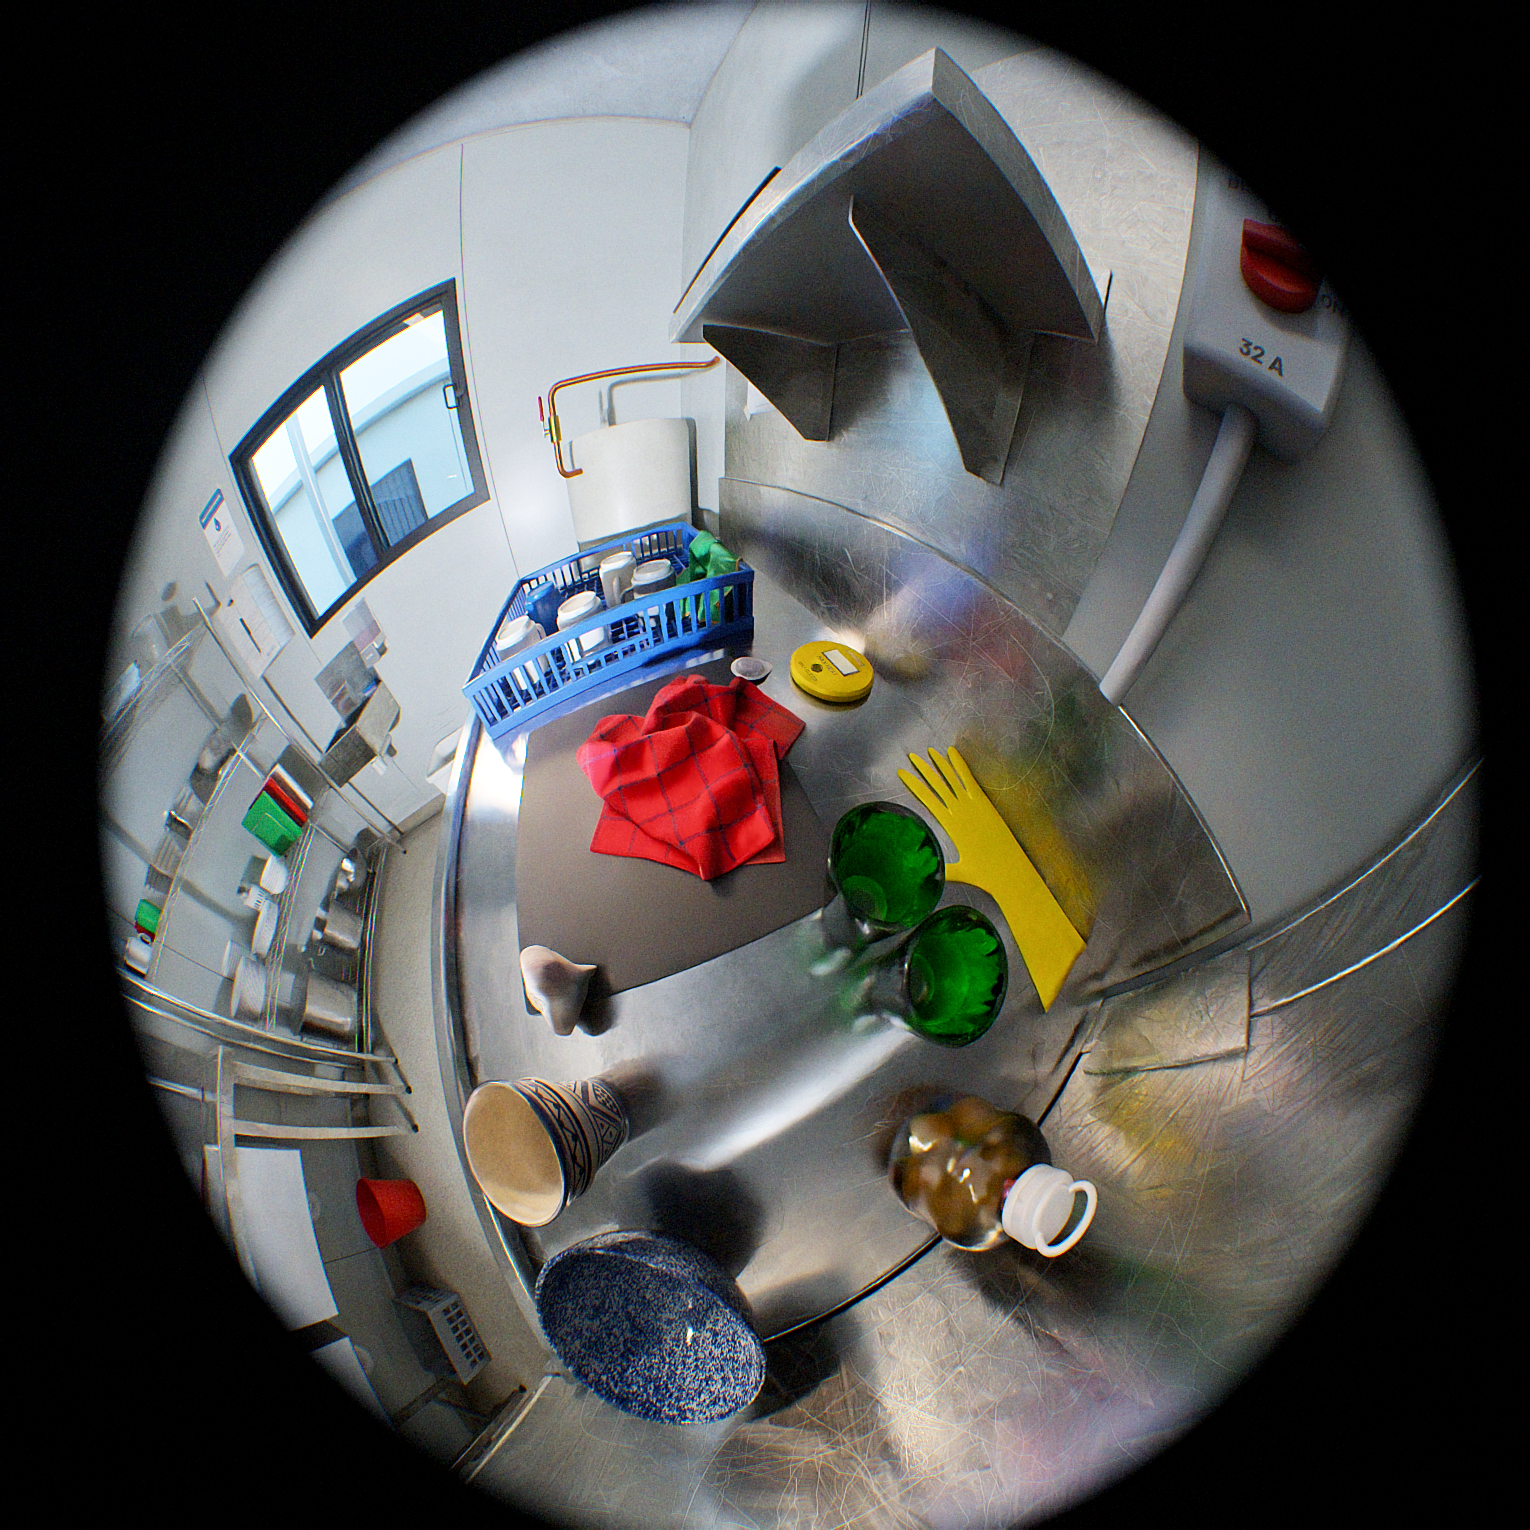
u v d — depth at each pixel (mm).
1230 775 80
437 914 181
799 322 173
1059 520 164
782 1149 154
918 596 345
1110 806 197
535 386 388
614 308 313
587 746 312
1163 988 119
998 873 296
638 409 684
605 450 512
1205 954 98
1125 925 187
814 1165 147
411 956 666
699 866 268
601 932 235
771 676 447
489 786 305
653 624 491
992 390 132
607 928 238
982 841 318
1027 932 257
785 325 182
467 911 212
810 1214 119
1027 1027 202
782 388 278
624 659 426
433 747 955
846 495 388
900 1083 187
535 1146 87
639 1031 197
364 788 657
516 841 271
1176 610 89
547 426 532
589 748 309
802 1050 204
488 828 272
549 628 477
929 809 340
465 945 192
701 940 246
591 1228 80
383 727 581
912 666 403
